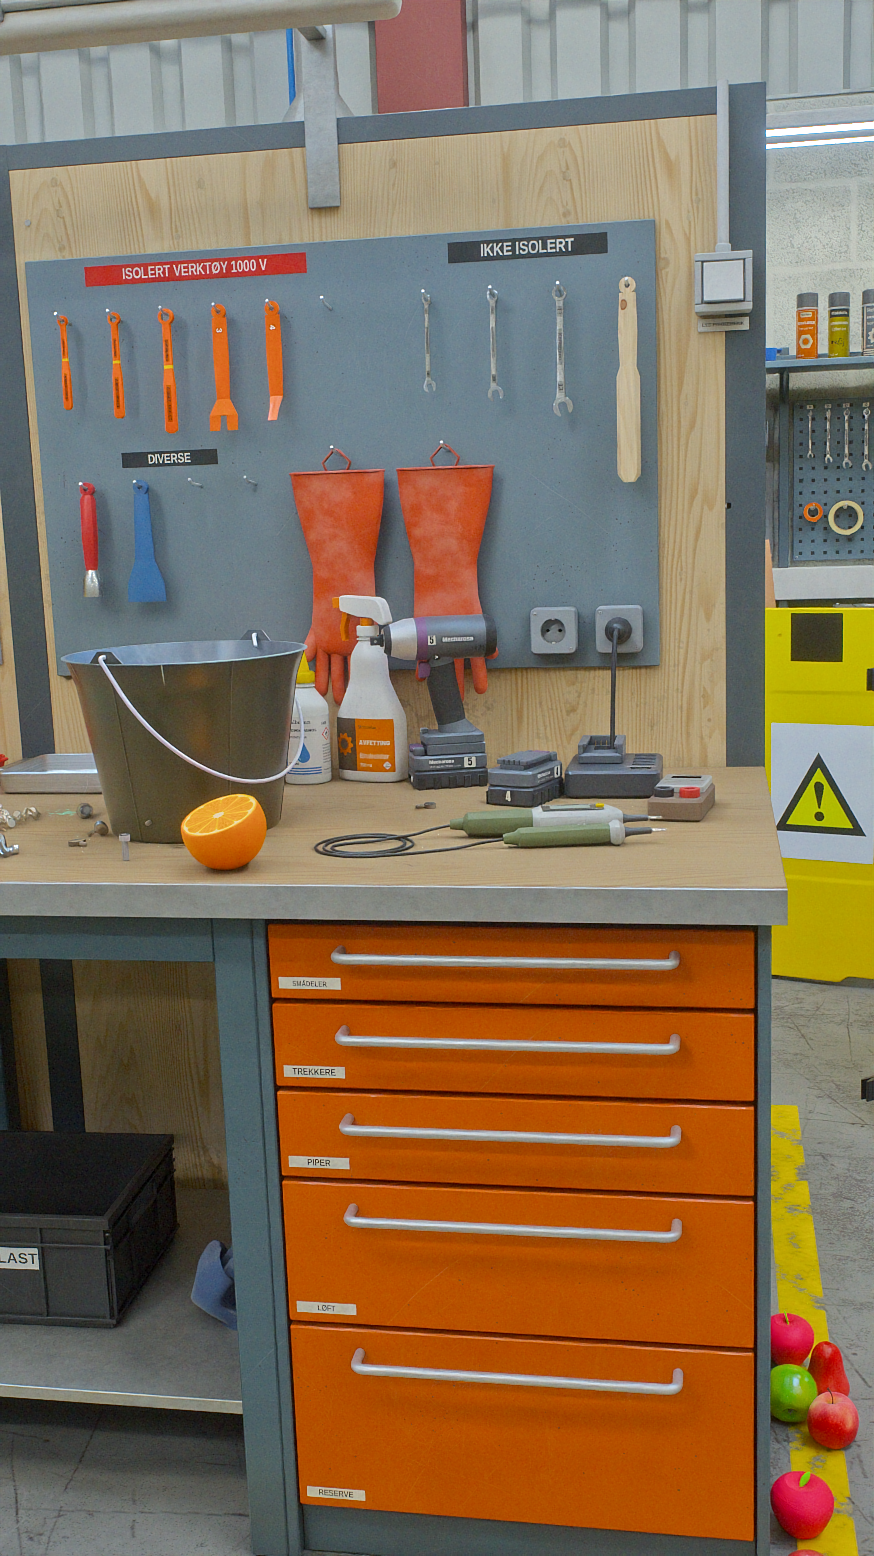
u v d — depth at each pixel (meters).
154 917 1.840
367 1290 1.878
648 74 4.870
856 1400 2.265
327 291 2.365
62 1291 2.196
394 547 2.418
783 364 4.543
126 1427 2.264
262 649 2.174
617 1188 1.797
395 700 2.362
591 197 2.287
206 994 2.627
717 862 1.776
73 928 1.861
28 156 2.423
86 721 2.008
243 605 2.478
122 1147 2.455
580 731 2.433
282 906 1.756
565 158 2.284
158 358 2.430
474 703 2.455
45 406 2.477
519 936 1.763
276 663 1.970
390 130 2.320
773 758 4.131
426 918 1.729
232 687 1.935
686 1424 1.835
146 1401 2.030
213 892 1.768
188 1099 2.669
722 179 2.223
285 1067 1.843
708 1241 1.789
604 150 2.272
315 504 2.380
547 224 2.305
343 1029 1.807
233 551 2.465
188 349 2.419
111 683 1.927
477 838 1.950
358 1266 1.874
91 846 1.985
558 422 2.340
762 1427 1.819
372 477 2.363
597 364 2.314
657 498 2.335
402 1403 1.897
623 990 1.753
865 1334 2.441
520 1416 1.872
